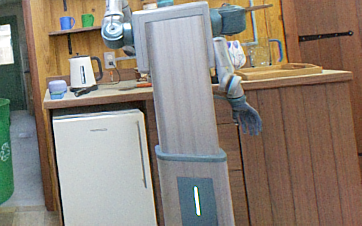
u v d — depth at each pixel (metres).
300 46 1.843
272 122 1.369
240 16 0.980
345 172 1.333
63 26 1.872
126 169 1.430
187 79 0.893
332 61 1.822
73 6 2.006
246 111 1.122
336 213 1.337
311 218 1.350
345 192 1.333
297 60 1.827
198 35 0.878
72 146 1.461
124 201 1.431
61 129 1.467
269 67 1.592
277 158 1.367
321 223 1.345
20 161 3.029
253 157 1.379
